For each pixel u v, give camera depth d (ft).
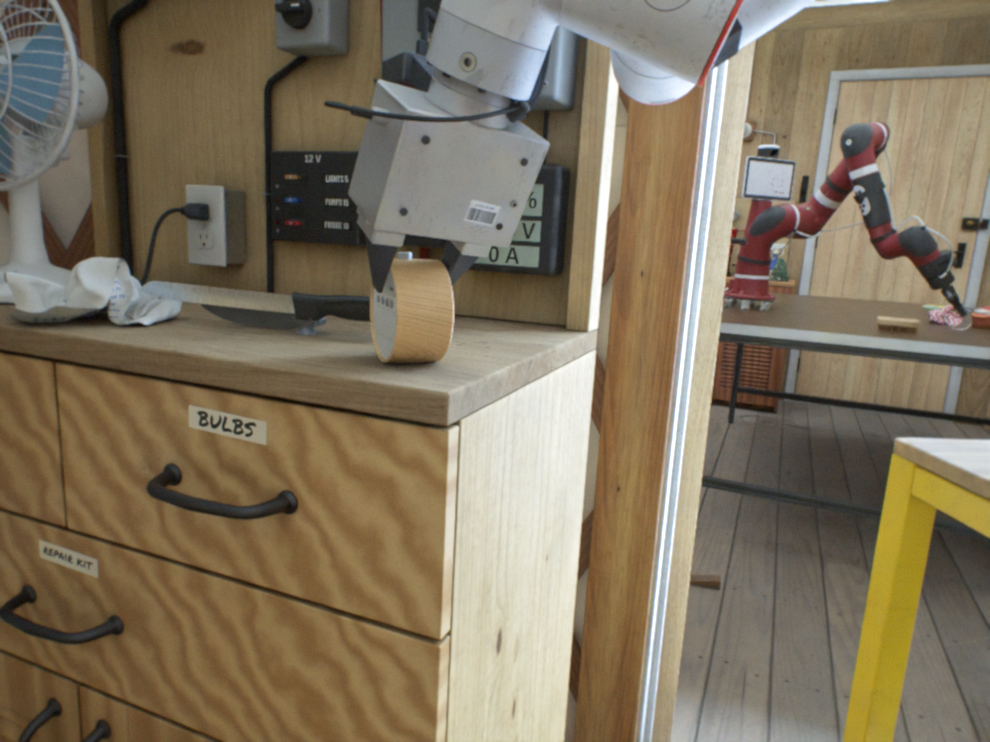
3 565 2.461
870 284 14.152
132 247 3.762
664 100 1.883
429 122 1.537
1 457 2.362
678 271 3.423
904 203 13.691
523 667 2.490
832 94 13.820
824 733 4.858
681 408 3.774
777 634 6.048
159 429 2.039
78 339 2.093
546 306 2.883
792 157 14.320
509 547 2.175
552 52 2.457
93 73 3.011
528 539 2.351
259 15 3.199
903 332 7.353
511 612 2.279
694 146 3.299
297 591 1.930
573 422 2.704
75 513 2.257
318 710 1.973
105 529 2.211
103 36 3.554
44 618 2.418
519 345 2.350
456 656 1.877
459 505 1.765
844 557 7.622
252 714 2.084
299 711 2.004
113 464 2.145
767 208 9.196
